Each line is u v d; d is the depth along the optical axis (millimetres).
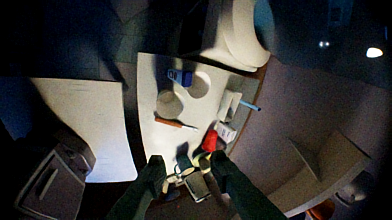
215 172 71
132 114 1051
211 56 275
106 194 404
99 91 147
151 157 80
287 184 180
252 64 248
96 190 387
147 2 566
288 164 218
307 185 89
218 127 460
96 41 555
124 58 777
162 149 349
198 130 405
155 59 215
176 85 272
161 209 461
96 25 487
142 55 195
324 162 81
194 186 447
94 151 176
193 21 403
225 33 194
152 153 332
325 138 119
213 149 414
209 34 228
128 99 951
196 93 253
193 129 381
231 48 218
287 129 250
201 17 388
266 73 335
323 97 136
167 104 266
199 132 415
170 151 377
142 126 268
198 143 451
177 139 366
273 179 254
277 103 296
